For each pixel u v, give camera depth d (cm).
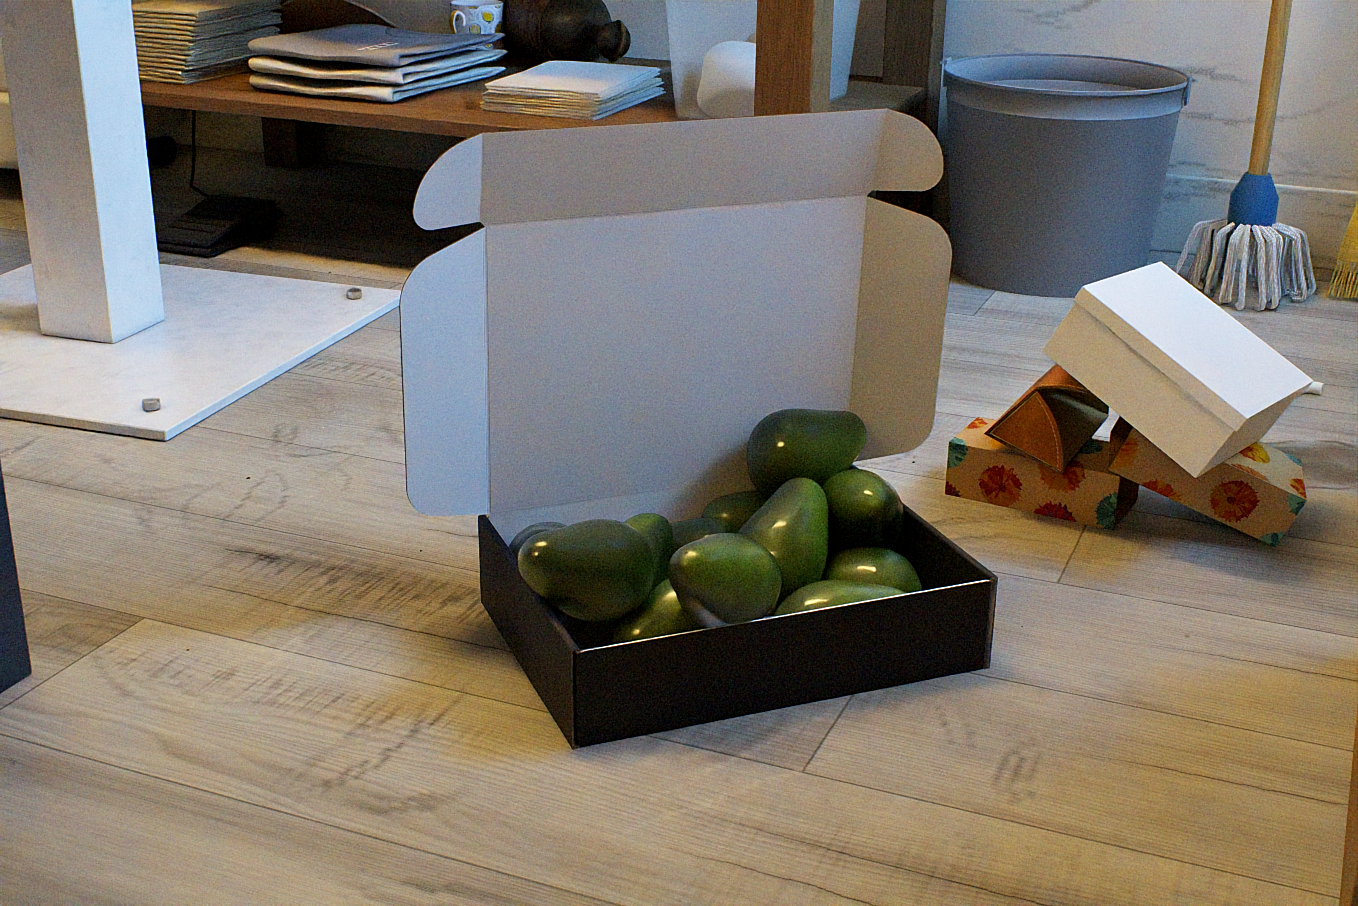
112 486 156.3
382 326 203.0
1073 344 143.2
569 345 128.8
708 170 126.4
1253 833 106.5
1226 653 128.7
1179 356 138.9
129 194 190.3
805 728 117.7
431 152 282.3
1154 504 155.4
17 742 114.7
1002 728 118.1
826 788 110.7
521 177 121.1
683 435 136.0
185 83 231.6
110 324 190.4
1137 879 101.9
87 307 190.5
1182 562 143.8
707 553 112.6
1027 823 107.3
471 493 130.4
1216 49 229.8
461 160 118.2
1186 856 104.2
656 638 114.0
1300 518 152.8
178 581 138.0
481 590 134.3
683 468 137.3
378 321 204.9
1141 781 112.0
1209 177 235.9
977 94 212.9
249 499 153.8
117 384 178.7
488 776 111.5
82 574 139.0
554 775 111.7
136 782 110.3
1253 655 128.5
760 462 133.8
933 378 139.5
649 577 120.4
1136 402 140.9
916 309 137.0
